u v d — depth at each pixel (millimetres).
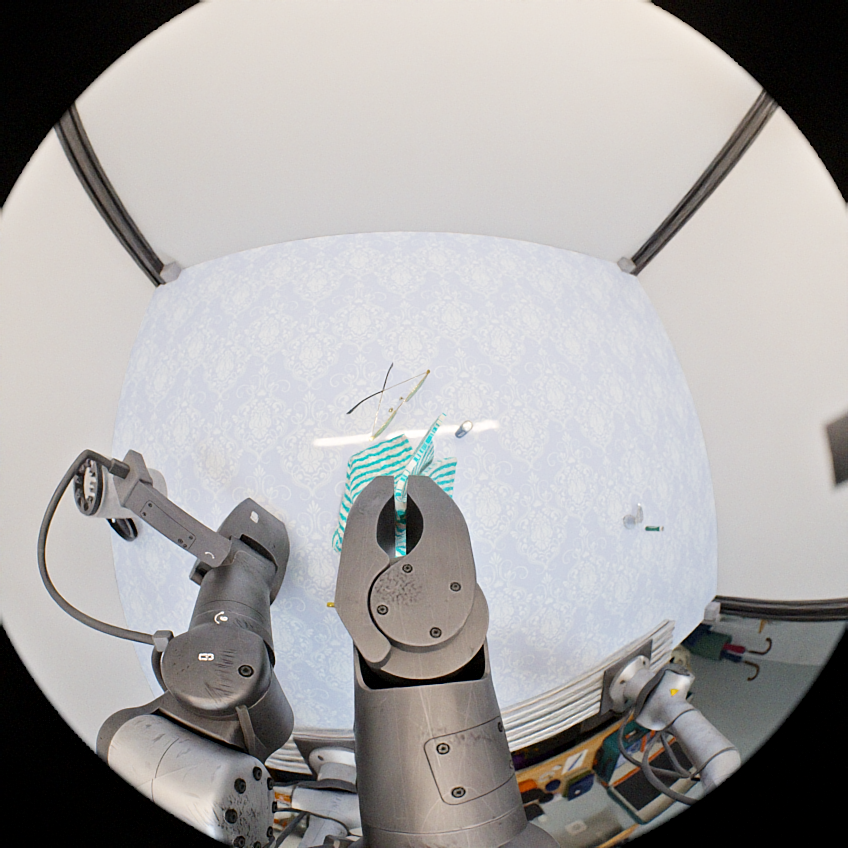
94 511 156
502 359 448
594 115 224
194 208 311
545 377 450
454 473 346
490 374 436
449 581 105
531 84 194
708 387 456
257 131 225
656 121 179
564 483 396
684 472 438
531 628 319
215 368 379
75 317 185
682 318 504
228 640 90
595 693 253
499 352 452
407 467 199
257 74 123
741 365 346
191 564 280
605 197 413
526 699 273
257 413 368
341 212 447
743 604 238
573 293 536
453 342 446
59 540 122
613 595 344
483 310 477
